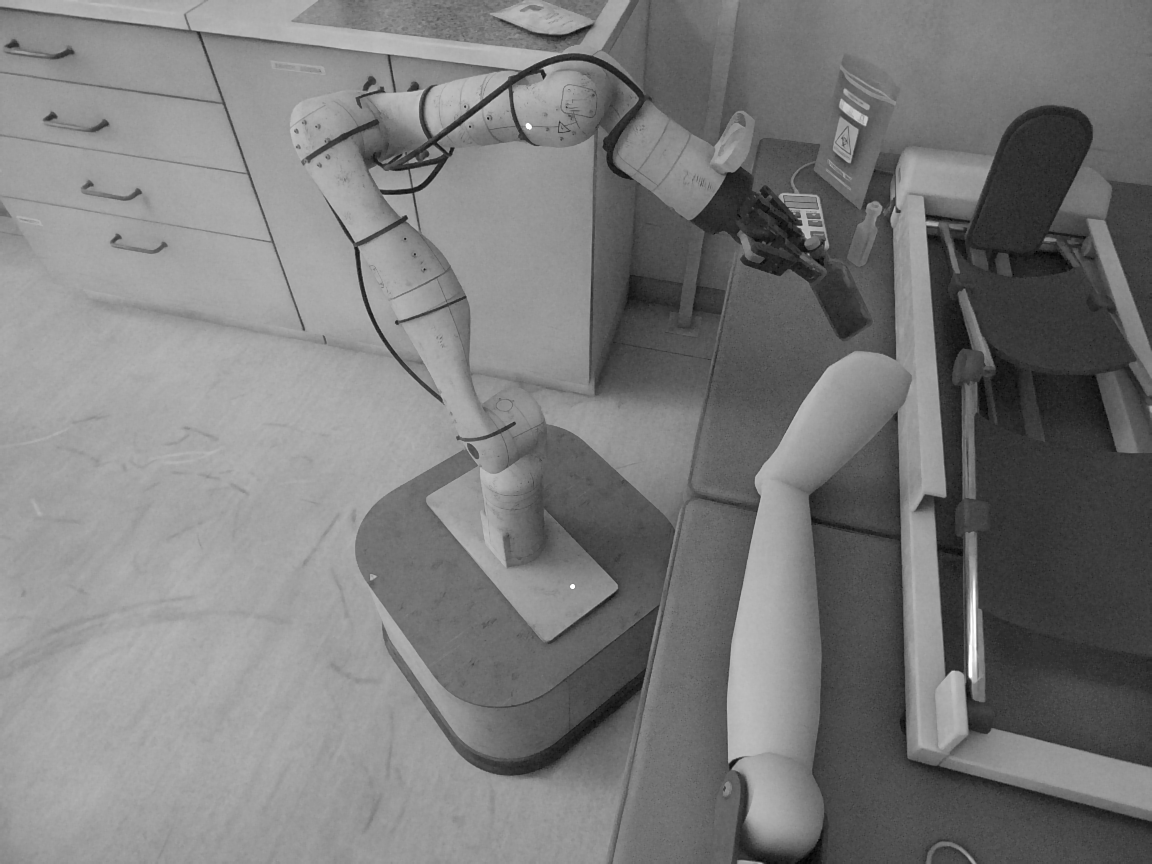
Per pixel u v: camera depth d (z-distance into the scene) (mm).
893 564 865
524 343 1739
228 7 1354
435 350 948
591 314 1634
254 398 1897
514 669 1113
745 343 1117
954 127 1608
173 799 1271
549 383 1912
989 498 791
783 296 1191
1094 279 1144
